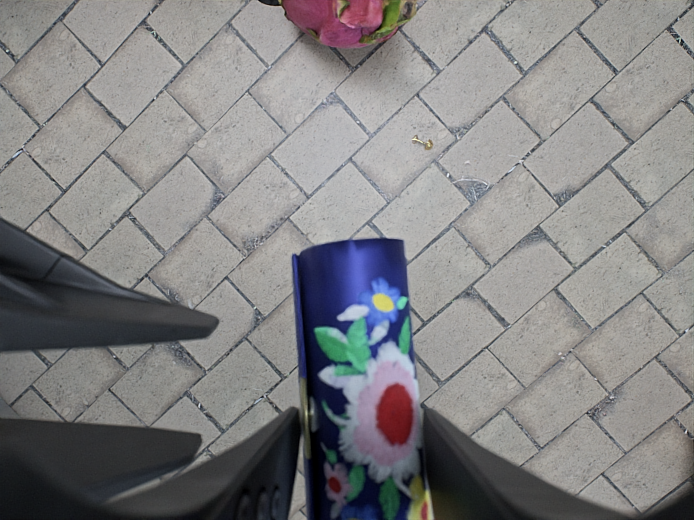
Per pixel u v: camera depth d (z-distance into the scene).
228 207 0.349
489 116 0.334
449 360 0.353
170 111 0.344
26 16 0.342
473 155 0.337
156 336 0.109
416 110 0.336
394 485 0.119
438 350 0.352
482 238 0.343
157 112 0.345
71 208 0.355
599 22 0.325
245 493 0.080
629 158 0.333
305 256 0.139
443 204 0.342
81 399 0.369
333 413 0.125
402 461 0.121
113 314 0.109
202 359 0.362
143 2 0.337
